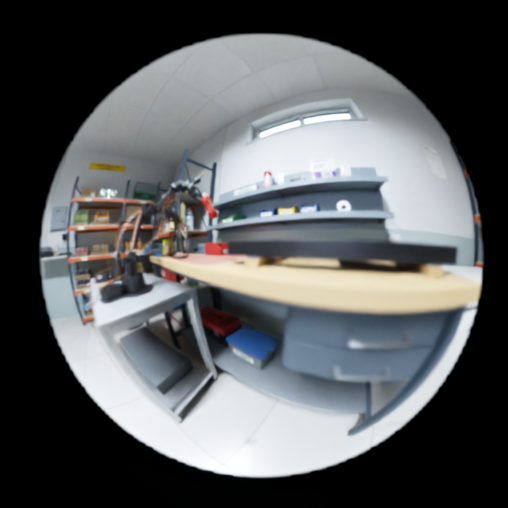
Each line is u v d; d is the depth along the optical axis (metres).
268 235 1.027
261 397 0.501
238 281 0.272
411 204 0.436
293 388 0.437
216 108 0.842
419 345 0.094
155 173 1.658
